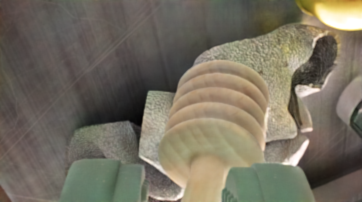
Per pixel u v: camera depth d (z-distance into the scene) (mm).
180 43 327
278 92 341
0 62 290
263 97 130
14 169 344
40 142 337
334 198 481
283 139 351
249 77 132
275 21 343
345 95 409
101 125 331
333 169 480
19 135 328
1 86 300
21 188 357
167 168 122
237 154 117
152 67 331
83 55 307
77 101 327
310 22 355
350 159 483
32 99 314
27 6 275
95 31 299
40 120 326
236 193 83
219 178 113
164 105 327
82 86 321
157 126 323
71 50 302
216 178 113
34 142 336
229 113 119
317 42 356
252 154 117
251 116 121
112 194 80
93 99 330
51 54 299
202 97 124
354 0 306
